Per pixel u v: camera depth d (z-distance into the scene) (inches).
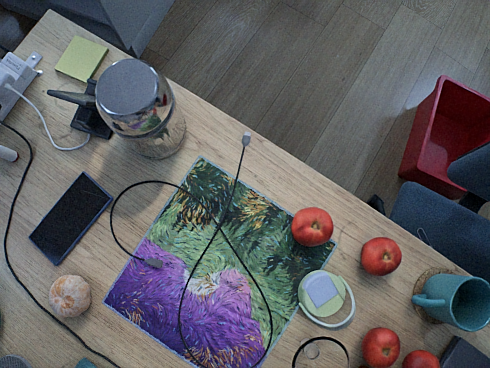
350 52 56.43
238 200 22.86
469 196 36.22
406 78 56.08
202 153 23.29
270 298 21.98
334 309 21.10
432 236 33.38
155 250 22.22
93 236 22.25
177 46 55.66
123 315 21.52
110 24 43.92
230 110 54.22
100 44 24.32
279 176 23.20
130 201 22.67
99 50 23.82
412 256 22.65
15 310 21.30
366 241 22.72
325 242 21.05
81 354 21.05
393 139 54.34
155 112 16.69
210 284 22.00
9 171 22.71
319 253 22.49
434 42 57.43
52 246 21.68
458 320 20.16
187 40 55.87
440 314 19.53
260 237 22.54
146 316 21.56
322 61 55.99
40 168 22.81
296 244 22.54
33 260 21.86
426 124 46.19
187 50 55.59
